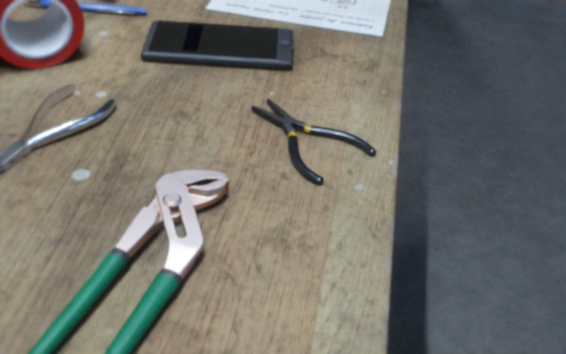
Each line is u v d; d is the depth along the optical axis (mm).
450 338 1460
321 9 834
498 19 2650
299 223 542
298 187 576
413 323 1485
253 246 520
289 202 561
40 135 593
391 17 830
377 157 614
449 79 2282
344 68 731
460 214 1766
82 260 499
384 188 582
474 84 2267
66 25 690
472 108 2155
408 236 1692
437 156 1951
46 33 714
